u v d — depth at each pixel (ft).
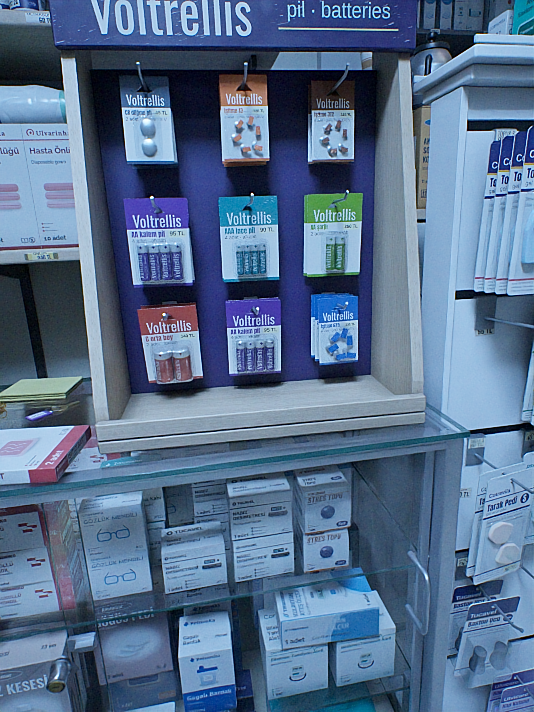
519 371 2.380
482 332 2.277
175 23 1.786
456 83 1.965
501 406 2.415
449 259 2.144
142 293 2.323
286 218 2.324
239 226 2.160
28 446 1.882
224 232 2.159
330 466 2.402
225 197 2.110
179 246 2.058
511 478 2.176
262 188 2.270
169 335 2.232
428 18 5.185
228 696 2.458
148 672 2.688
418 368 2.062
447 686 2.884
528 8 1.978
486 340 2.295
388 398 2.028
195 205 2.248
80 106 1.829
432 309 2.332
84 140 1.852
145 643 2.634
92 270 1.859
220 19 1.803
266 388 2.459
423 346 2.455
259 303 2.269
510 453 2.506
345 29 1.873
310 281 2.425
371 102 2.236
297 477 2.311
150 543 2.376
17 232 3.222
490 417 2.419
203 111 2.145
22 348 4.389
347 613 2.430
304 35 1.858
